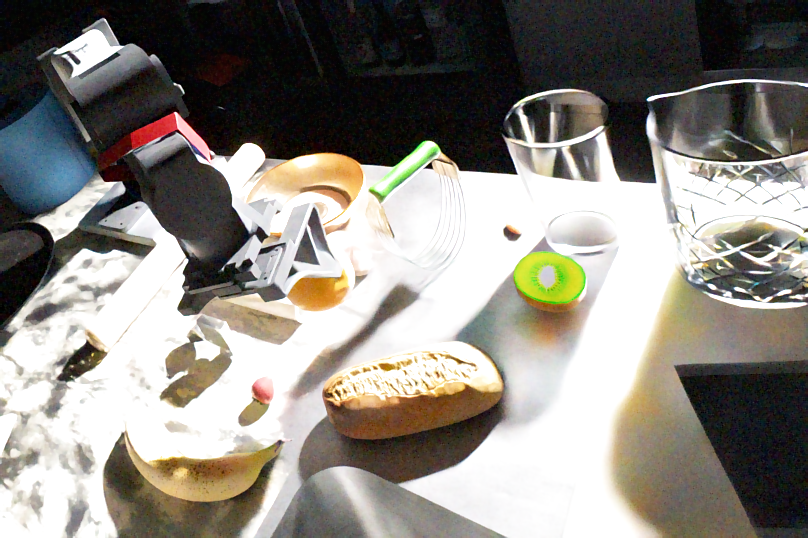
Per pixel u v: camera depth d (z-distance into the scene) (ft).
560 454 1.626
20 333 3.191
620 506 1.403
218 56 8.207
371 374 1.885
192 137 1.581
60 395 2.692
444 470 1.729
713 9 5.823
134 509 2.090
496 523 1.573
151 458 2.069
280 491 1.902
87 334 2.740
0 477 2.485
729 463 1.358
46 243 3.786
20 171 4.008
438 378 1.791
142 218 3.388
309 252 1.798
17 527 2.212
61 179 4.066
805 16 5.192
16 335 3.194
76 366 2.789
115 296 2.835
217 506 1.960
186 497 1.963
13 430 2.659
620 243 2.013
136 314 2.807
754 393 1.433
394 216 2.589
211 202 1.473
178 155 1.450
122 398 2.505
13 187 4.109
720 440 1.396
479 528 1.604
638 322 1.698
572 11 6.039
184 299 1.874
